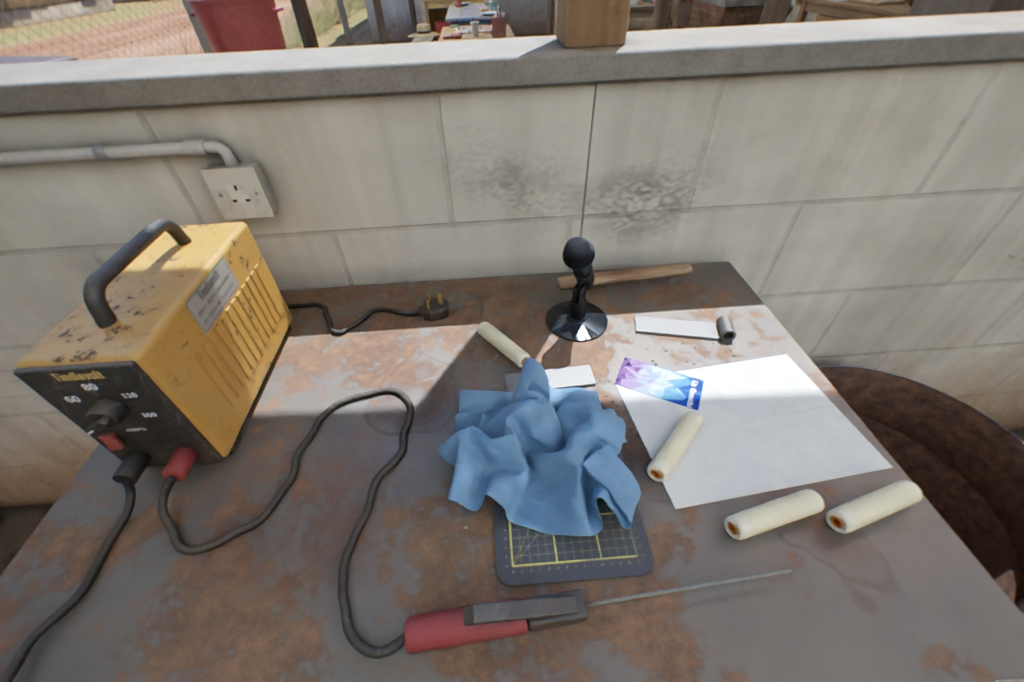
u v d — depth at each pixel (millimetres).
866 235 888
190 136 676
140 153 668
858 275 960
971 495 1046
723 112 703
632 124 706
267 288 693
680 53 628
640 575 457
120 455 536
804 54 639
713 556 471
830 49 637
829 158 768
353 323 774
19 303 868
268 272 704
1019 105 726
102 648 427
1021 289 1023
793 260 920
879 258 931
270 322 695
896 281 980
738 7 5253
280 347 747
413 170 735
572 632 424
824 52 639
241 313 617
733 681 391
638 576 459
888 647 406
